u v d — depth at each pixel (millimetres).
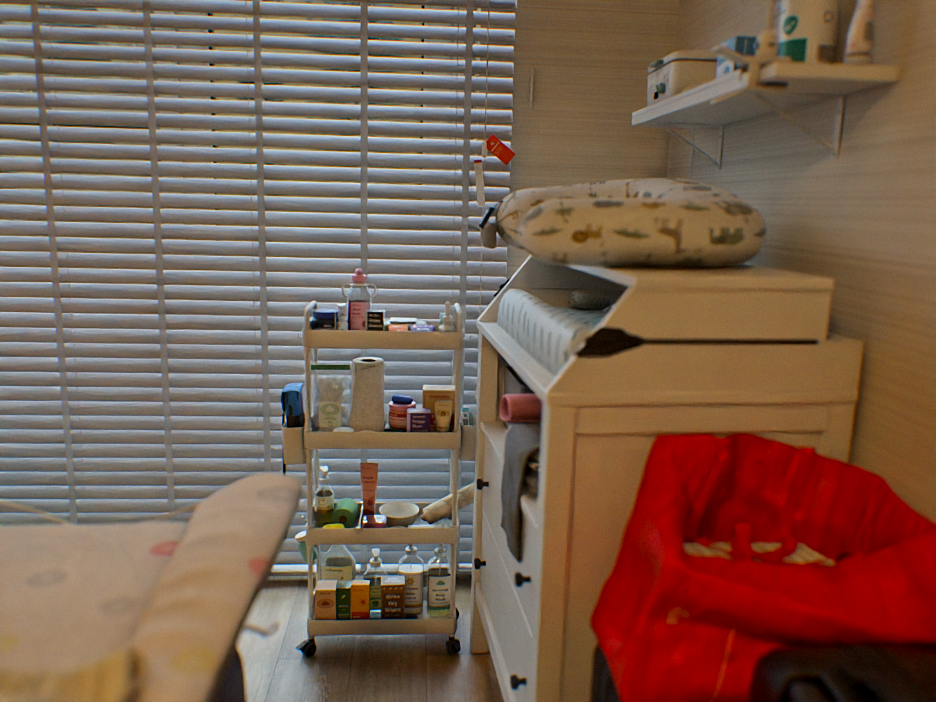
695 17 2038
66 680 688
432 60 2115
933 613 977
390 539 1935
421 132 2132
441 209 2179
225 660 753
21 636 823
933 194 1090
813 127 1423
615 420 1198
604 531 1243
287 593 2285
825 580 1021
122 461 2266
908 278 1143
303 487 2322
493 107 2186
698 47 2013
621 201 1248
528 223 1266
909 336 1139
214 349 2219
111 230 2131
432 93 2129
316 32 2059
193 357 2205
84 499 2286
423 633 1992
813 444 1265
